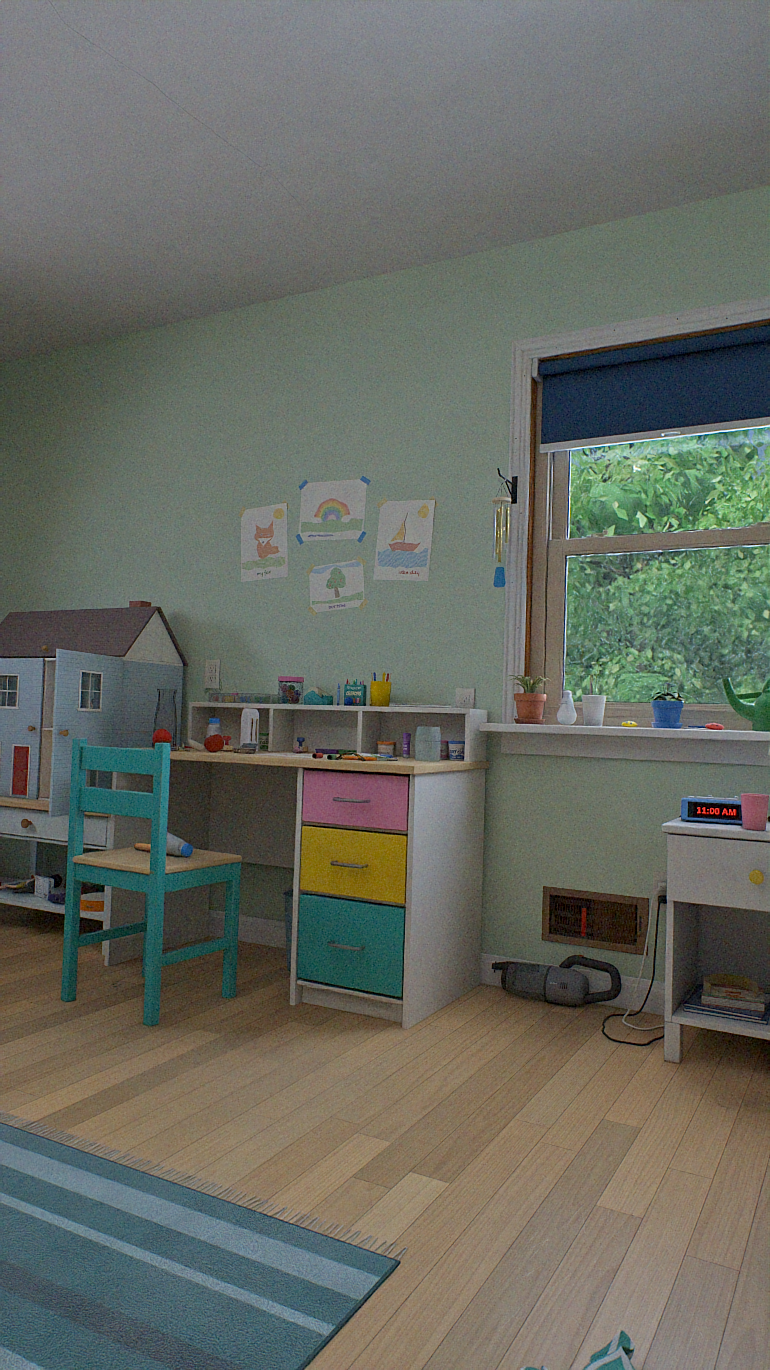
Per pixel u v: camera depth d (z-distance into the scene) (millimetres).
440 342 3150
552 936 2853
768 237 2659
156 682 3436
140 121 2470
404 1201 1597
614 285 2869
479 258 3095
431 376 3160
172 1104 1964
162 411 3740
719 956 2597
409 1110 1971
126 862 2557
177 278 3353
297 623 3374
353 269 3244
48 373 4072
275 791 3327
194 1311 1277
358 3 2039
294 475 3413
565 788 2864
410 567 3161
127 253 3182
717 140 2473
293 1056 2264
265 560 3456
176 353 3720
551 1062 2279
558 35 2115
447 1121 1923
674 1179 1706
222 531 3561
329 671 3297
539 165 2608
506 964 2849
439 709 2898
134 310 3631
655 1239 1503
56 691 2888
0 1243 1425
